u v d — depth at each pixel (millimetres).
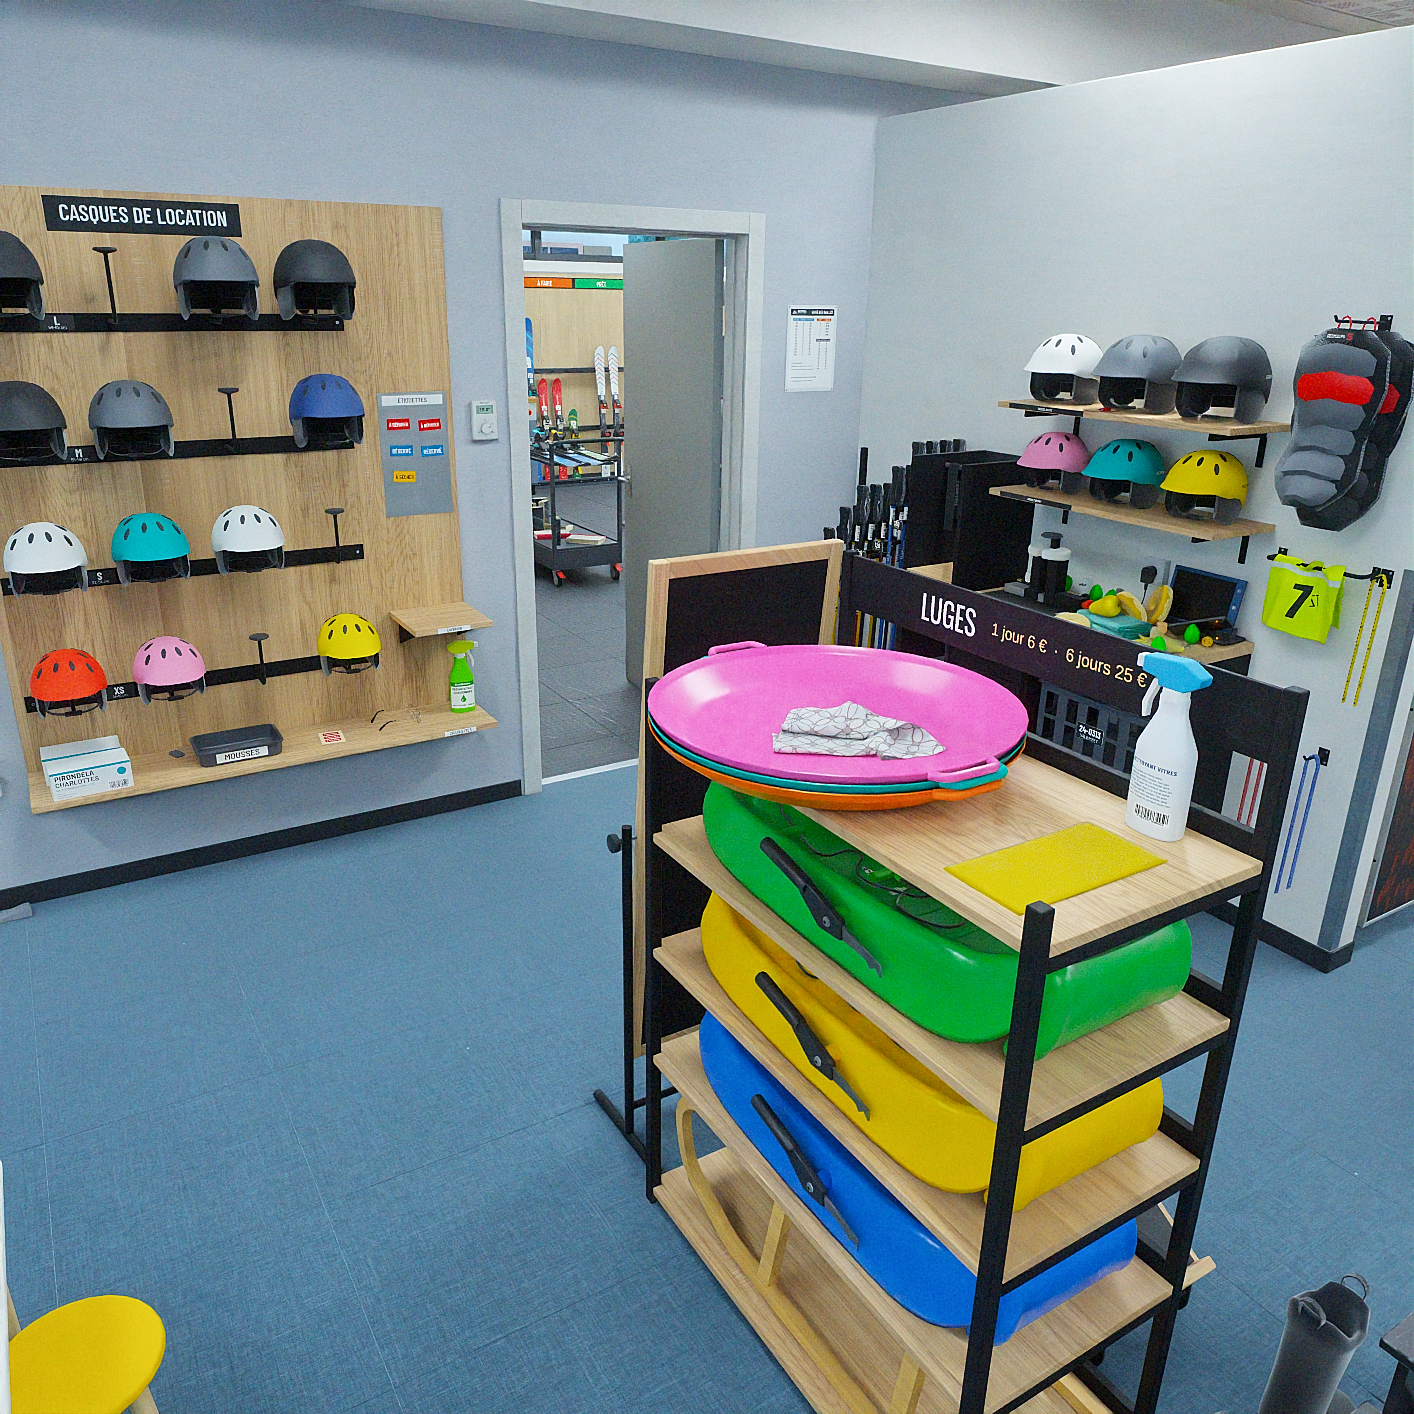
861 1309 2106
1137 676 1635
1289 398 3087
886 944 1602
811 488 4627
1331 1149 2589
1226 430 2951
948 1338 1661
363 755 3951
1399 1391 1778
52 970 3175
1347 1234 2351
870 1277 1763
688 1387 1998
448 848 3914
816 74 4078
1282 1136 2627
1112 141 3424
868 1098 1696
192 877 3690
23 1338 1735
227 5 3083
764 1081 2028
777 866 1751
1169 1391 2004
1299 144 2948
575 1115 2657
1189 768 1513
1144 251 3394
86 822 3532
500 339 3763
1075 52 4229
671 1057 2265
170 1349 2049
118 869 3619
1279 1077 2828
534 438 7728
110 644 3398
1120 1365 2053
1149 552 3557
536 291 10663
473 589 3981
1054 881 1432
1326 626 3022
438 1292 2179
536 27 3477
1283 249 3032
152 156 3097
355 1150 2535
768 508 4544
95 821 3545
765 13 3540
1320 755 3157
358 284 3461
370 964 3234
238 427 3404
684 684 1923
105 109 3010
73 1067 2784
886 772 1680
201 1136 2567
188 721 3586
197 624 3512
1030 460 3567
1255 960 3332
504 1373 2017
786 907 1799
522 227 3752
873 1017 1587
